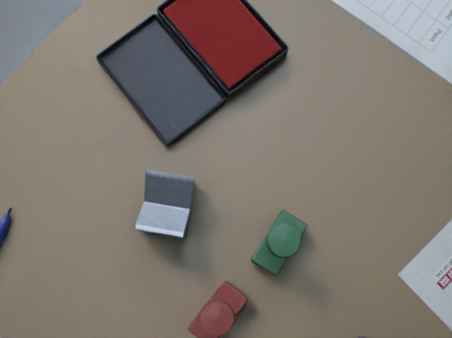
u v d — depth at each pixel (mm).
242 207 503
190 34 518
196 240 497
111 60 524
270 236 443
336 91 525
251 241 498
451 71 529
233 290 472
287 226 444
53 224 498
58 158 510
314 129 518
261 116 519
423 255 495
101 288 488
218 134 516
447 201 506
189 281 490
